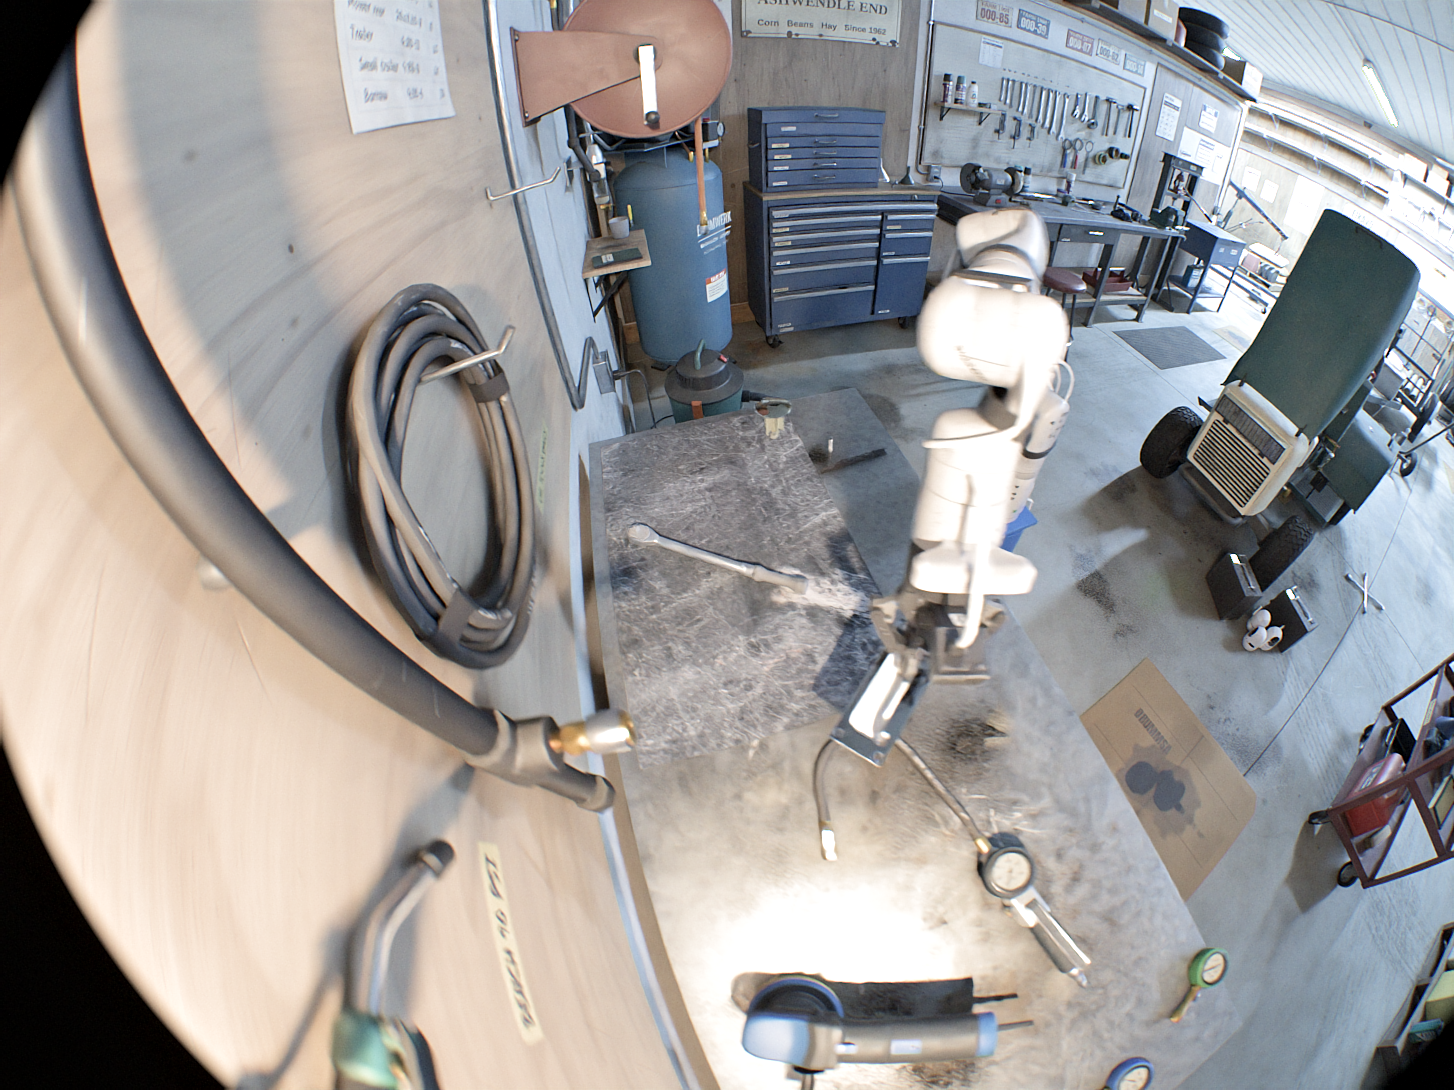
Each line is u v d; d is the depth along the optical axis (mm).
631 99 795
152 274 53
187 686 57
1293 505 2026
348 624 121
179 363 73
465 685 255
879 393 2622
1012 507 998
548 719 243
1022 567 323
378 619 185
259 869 51
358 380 175
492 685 294
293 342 146
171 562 64
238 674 82
